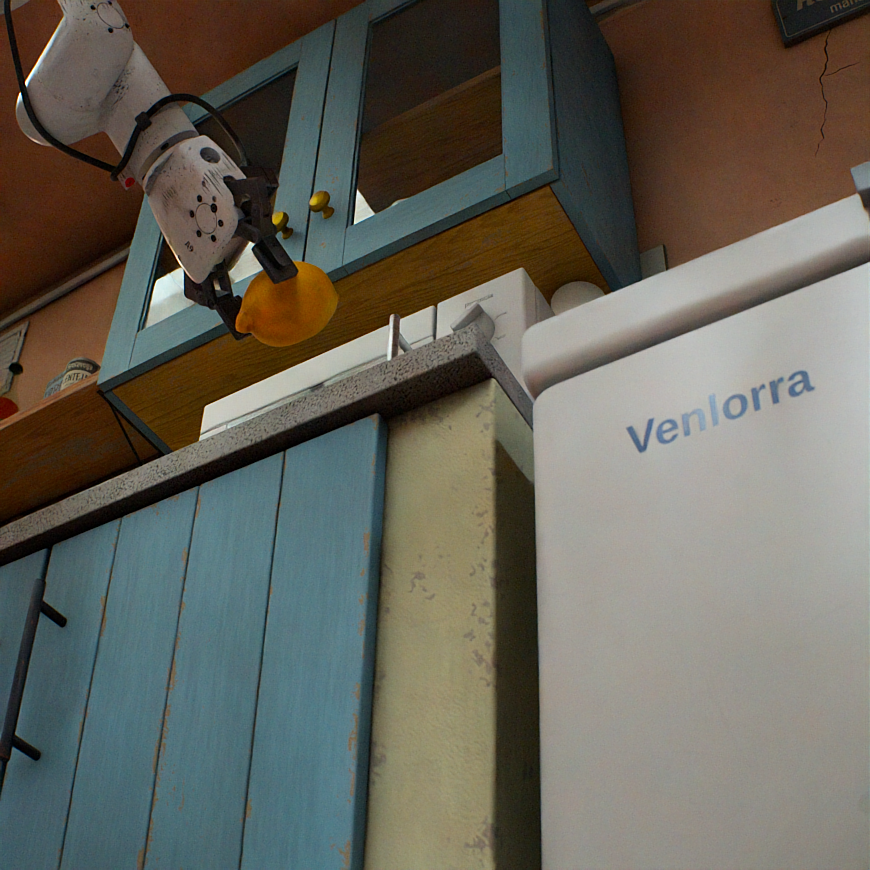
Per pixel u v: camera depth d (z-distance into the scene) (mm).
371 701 890
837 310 778
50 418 2170
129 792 953
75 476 2292
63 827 973
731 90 1914
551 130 1572
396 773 848
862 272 782
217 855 868
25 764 1043
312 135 1897
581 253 1625
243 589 1006
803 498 719
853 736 623
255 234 1122
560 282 1665
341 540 973
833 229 810
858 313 767
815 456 730
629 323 871
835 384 749
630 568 764
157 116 1153
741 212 1760
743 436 769
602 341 878
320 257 1701
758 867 614
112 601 1095
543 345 907
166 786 934
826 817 607
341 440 1038
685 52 2029
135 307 1917
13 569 1215
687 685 697
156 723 978
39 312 2838
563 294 1629
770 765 642
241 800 885
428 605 915
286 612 964
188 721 959
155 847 905
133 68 1165
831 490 711
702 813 649
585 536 797
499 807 797
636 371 848
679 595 733
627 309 879
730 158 1832
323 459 1037
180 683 988
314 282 1149
